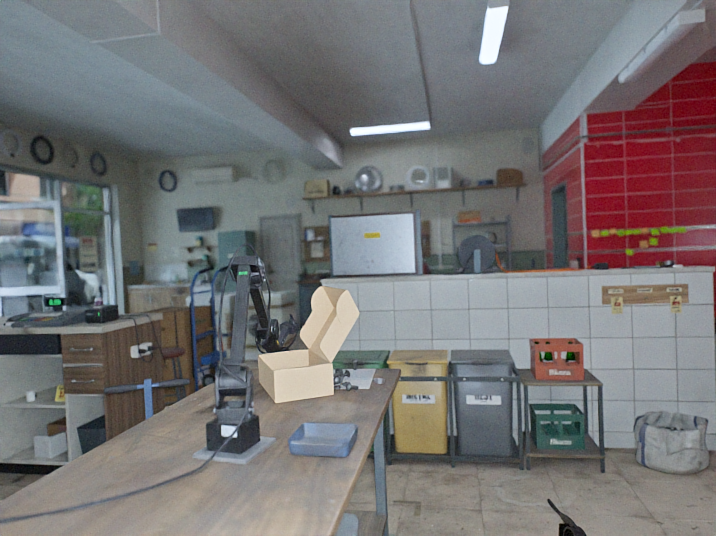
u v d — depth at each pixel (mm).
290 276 9331
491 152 8632
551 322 3318
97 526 909
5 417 3250
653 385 3217
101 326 3053
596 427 3287
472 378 3021
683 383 3184
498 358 3057
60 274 6775
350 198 9109
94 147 8604
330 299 1967
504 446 3039
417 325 3481
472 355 3163
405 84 6015
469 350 3320
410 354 3272
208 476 1098
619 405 3258
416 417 3126
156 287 9281
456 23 4438
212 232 9622
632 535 2288
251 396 1263
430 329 3466
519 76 5901
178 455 1223
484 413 3048
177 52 3707
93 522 924
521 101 6931
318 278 9101
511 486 2803
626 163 5854
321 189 8866
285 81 5735
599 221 5928
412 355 3239
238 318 1357
